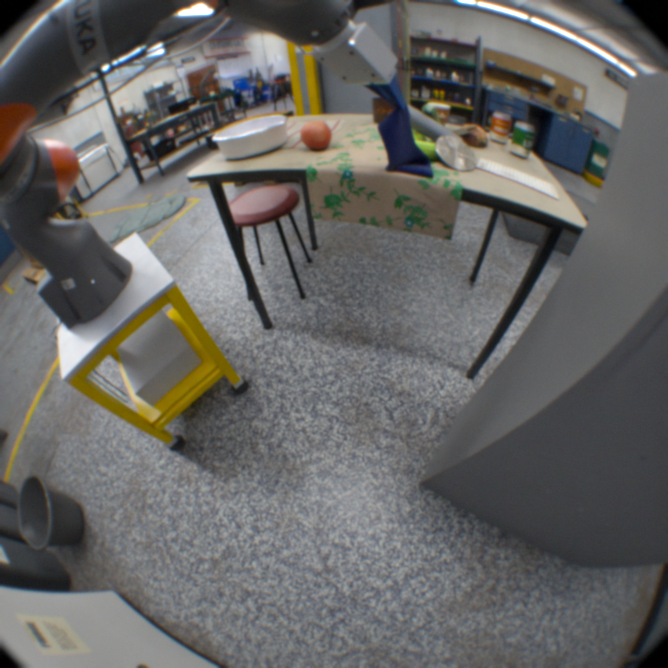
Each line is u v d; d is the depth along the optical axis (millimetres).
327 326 1203
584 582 430
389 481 825
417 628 514
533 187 444
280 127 572
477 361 906
